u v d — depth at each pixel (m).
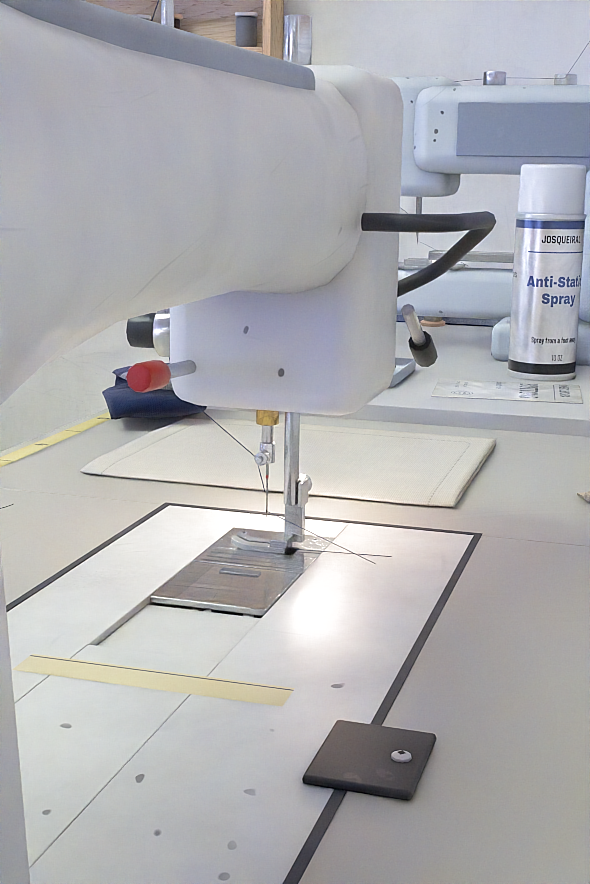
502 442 0.883
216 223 0.367
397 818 0.368
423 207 1.747
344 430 0.893
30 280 0.238
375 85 0.541
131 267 0.310
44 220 0.244
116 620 0.525
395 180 0.589
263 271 0.441
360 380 0.562
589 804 0.378
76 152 0.263
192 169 0.344
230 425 0.909
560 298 1.129
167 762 0.401
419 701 0.450
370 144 0.541
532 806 0.376
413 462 0.801
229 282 0.412
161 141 0.321
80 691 0.454
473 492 0.744
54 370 1.975
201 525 0.667
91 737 0.417
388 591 0.567
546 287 1.126
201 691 0.455
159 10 1.789
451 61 1.694
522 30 1.658
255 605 0.546
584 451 0.858
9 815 0.243
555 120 1.223
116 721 0.430
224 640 0.514
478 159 1.258
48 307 0.252
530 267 1.129
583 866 0.344
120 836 0.356
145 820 0.365
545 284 1.126
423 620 0.531
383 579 0.583
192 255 0.356
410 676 0.472
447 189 1.299
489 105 1.239
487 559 0.616
